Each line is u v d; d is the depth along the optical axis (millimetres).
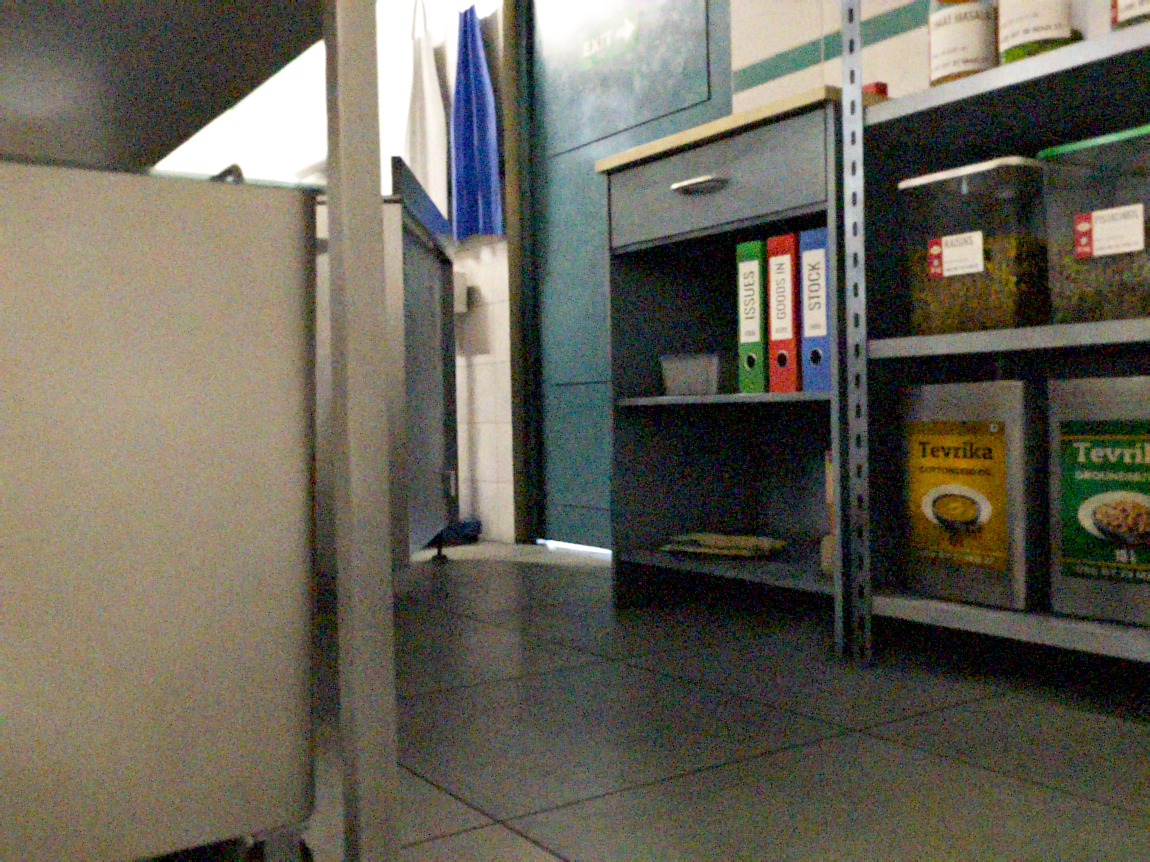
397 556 2419
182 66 1199
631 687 1777
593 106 3384
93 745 905
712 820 1198
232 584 964
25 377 871
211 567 954
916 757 1395
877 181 1988
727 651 2022
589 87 3398
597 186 3386
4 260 861
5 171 859
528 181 3671
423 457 2865
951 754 1404
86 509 897
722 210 2171
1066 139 1978
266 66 1205
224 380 956
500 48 3695
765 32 2679
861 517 1874
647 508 2540
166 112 1378
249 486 970
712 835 1156
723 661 1944
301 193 990
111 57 1164
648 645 2089
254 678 977
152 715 930
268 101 5549
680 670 1884
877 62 2403
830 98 1923
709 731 1526
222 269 953
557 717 1613
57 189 880
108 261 902
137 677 922
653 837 1154
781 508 2658
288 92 5318
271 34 1105
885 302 2001
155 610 929
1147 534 1556
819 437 2551
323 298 2409
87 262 893
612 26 3292
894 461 2016
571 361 3522
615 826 1187
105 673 909
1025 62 1604
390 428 2414
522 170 3699
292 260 986
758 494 2722
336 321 983
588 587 2786
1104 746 1423
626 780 1333
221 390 955
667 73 3090
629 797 1274
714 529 2650
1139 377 1558
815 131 1965
